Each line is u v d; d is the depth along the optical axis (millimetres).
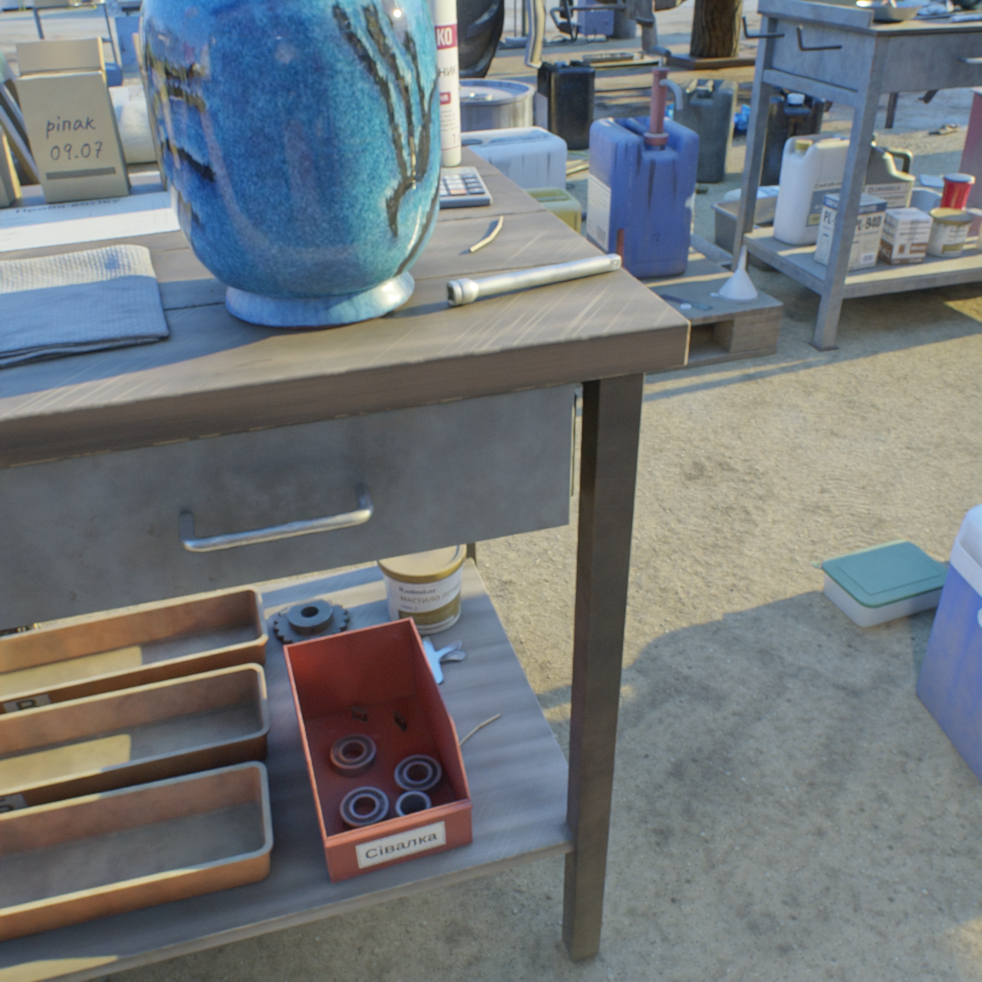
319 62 530
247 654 1162
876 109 2201
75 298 690
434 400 616
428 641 1222
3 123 3591
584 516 757
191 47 530
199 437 583
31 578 616
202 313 673
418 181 607
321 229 581
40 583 619
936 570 1589
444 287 708
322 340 626
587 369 638
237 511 634
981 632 1243
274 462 622
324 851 959
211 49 525
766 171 3810
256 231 581
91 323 645
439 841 945
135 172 2598
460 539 700
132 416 563
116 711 1088
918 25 2151
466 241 804
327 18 524
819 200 2647
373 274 623
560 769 1044
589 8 4767
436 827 932
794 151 2648
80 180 936
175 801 979
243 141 548
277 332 640
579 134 4579
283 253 589
